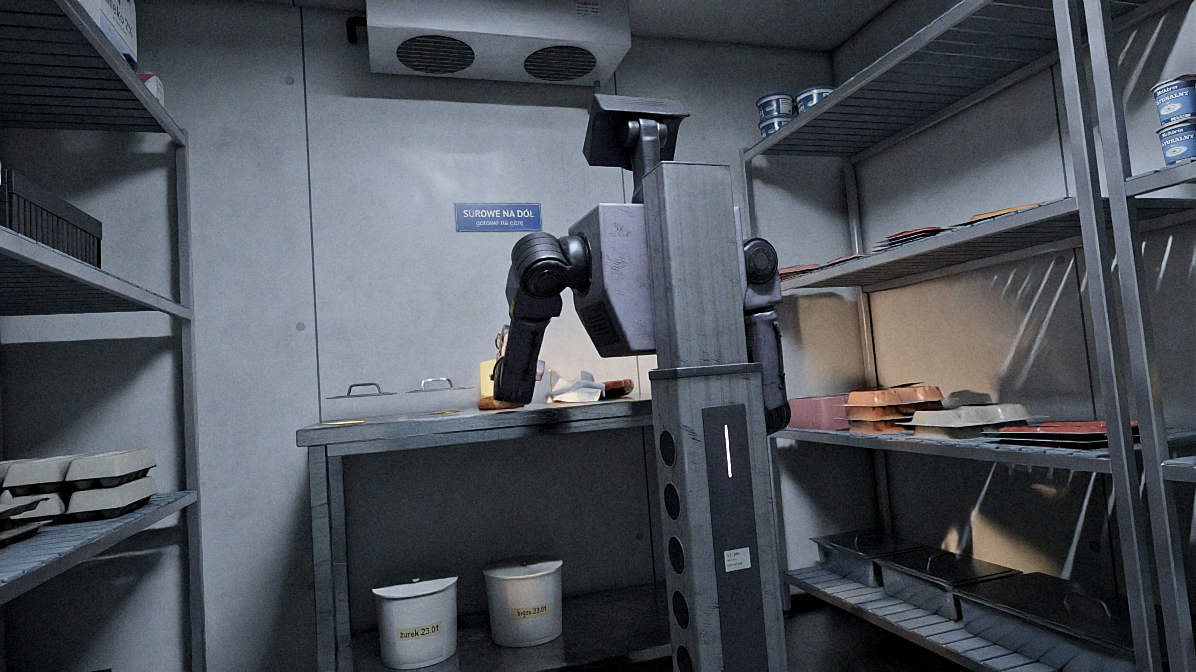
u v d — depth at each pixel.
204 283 2.052
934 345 2.367
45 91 1.661
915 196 2.416
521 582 1.842
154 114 1.773
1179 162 1.166
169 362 2.006
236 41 2.139
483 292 2.299
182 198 1.983
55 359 1.923
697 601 1.056
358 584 2.104
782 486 2.570
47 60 1.519
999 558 2.156
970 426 1.746
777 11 2.456
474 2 2.001
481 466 2.246
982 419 1.746
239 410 2.049
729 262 1.148
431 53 2.086
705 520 1.073
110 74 1.602
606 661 1.731
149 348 1.994
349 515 2.114
